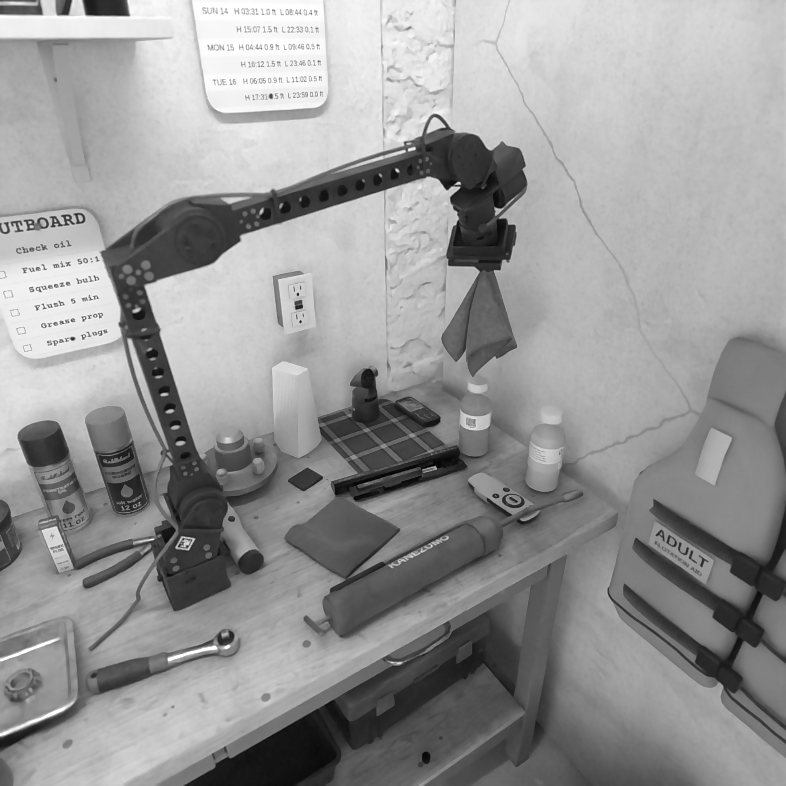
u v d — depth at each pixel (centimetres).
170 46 91.4
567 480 116.0
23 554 100.6
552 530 104.1
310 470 118.7
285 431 122.5
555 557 102.2
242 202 73.4
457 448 120.6
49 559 99.5
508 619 159.9
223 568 91.3
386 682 126.9
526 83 104.1
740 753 105.2
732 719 104.6
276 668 81.5
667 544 92.3
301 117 106.6
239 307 115.7
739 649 94.6
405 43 111.6
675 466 87.6
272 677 80.3
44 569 97.6
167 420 78.6
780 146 73.3
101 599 92.1
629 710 127.7
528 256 115.5
